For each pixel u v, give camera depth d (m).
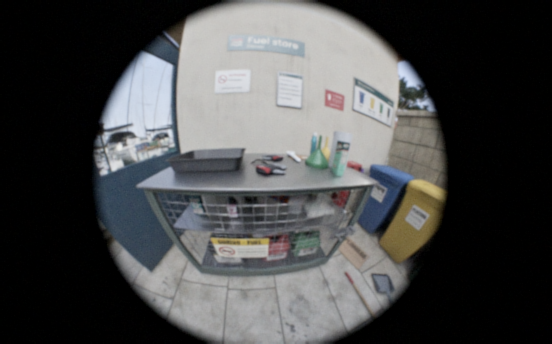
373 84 0.752
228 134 0.862
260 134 0.897
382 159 1.177
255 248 0.509
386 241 0.756
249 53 0.600
